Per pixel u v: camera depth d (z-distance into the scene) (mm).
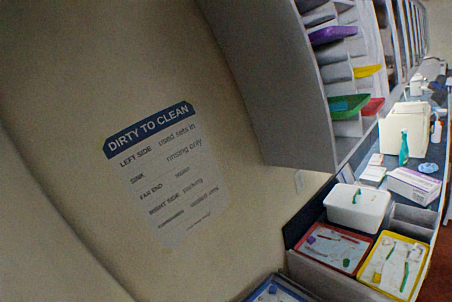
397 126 913
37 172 445
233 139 666
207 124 611
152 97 519
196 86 562
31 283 202
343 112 395
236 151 684
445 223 1027
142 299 677
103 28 403
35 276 220
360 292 612
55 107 421
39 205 379
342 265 720
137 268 637
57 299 236
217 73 577
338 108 470
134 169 554
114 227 572
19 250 218
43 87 392
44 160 445
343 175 1023
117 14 402
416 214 618
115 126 501
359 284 613
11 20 294
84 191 511
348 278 663
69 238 450
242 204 757
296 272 987
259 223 827
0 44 304
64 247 384
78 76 422
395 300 475
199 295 788
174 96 544
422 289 882
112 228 570
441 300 739
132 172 554
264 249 890
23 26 314
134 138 531
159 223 629
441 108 1112
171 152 586
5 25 292
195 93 567
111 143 508
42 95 398
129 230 594
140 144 542
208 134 622
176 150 591
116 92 476
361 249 719
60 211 495
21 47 332
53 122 430
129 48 450
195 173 638
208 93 584
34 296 192
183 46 507
